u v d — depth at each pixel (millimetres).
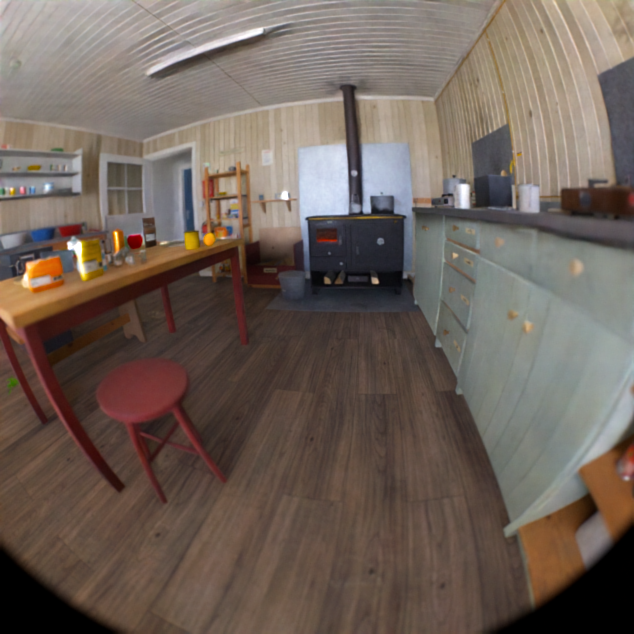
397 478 632
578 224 309
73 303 505
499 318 706
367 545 385
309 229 2619
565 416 282
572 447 217
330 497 590
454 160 2379
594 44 293
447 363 1298
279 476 690
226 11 1170
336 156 3052
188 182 5153
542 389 399
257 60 1924
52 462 441
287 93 2750
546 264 463
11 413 541
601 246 265
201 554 330
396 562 304
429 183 2904
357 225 2495
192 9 1066
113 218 3006
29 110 1341
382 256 2493
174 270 1031
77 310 543
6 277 977
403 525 433
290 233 3347
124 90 1883
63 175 2150
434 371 1249
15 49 537
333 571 306
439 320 1429
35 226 1860
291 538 431
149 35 1201
